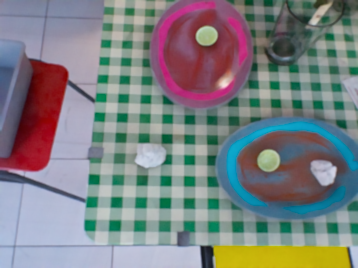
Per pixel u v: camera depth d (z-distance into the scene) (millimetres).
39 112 906
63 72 945
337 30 698
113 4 682
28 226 1241
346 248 853
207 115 624
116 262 1224
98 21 1517
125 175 581
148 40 663
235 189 569
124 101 622
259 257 832
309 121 613
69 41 1478
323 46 684
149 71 643
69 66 1442
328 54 679
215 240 559
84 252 1228
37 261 1209
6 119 800
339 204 571
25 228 1239
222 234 563
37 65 946
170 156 596
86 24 1508
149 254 1239
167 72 630
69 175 1306
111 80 632
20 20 1493
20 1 1521
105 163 585
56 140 1343
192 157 598
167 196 575
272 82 653
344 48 686
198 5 676
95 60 1459
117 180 578
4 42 831
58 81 936
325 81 661
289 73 661
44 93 923
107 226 555
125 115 614
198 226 564
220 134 614
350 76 668
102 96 622
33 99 916
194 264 1239
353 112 645
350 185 584
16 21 1491
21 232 1234
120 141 599
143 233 555
